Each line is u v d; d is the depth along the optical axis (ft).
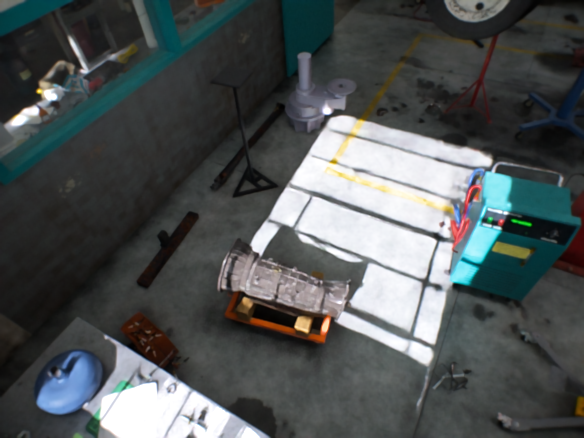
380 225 11.443
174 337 9.633
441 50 17.536
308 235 11.379
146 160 11.349
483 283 9.227
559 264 10.186
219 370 9.043
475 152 13.163
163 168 12.101
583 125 13.669
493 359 8.812
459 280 9.487
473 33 9.853
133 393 5.957
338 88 13.057
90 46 19.169
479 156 13.027
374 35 18.845
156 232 11.828
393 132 14.118
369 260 10.694
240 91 14.346
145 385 5.974
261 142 14.245
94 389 5.889
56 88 11.277
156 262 10.876
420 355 8.966
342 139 14.055
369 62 17.301
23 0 7.266
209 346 9.426
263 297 8.691
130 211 11.484
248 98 14.975
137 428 5.634
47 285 9.835
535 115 14.184
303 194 12.443
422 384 8.565
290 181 12.857
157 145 11.534
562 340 8.990
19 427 5.785
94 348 6.483
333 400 8.471
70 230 9.869
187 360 9.243
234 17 12.644
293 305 8.620
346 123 14.634
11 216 8.429
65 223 9.670
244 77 9.814
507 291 9.113
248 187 12.805
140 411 5.787
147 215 12.191
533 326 9.237
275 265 8.705
